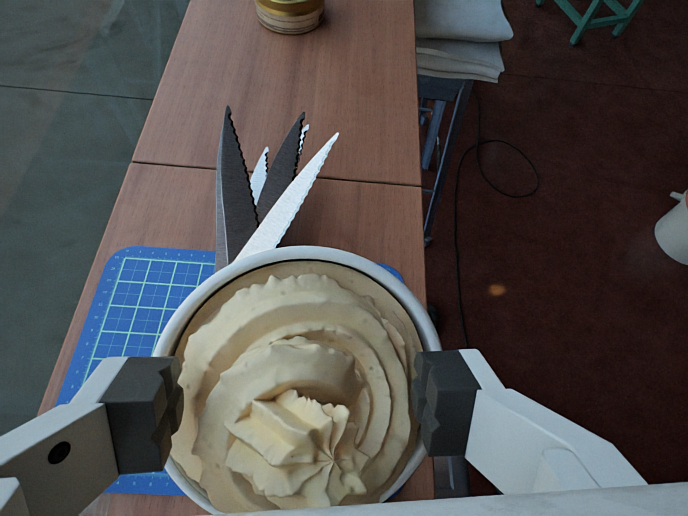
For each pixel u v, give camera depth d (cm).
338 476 8.0
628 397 149.3
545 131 207.3
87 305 40.1
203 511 33.3
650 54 244.0
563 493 5.4
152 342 38.7
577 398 147.5
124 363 8.8
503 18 102.3
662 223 180.2
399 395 10.7
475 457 8.9
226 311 10.4
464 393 8.6
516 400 8.3
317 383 9.2
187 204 46.3
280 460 7.7
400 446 9.9
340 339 10.6
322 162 36.4
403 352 11.5
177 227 44.8
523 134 205.0
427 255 168.9
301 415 8.4
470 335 154.9
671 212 176.9
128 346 38.4
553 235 178.8
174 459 10.4
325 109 54.7
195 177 48.0
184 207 46.0
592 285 169.2
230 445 8.8
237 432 8.4
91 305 39.8
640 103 223.2
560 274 170.3
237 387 9.0
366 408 10.2
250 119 52.8
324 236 45.9
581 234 180.4
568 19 253.0
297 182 36.7
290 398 8.9
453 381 8.8
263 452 7.8
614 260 175.7
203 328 10.4
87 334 38.5
